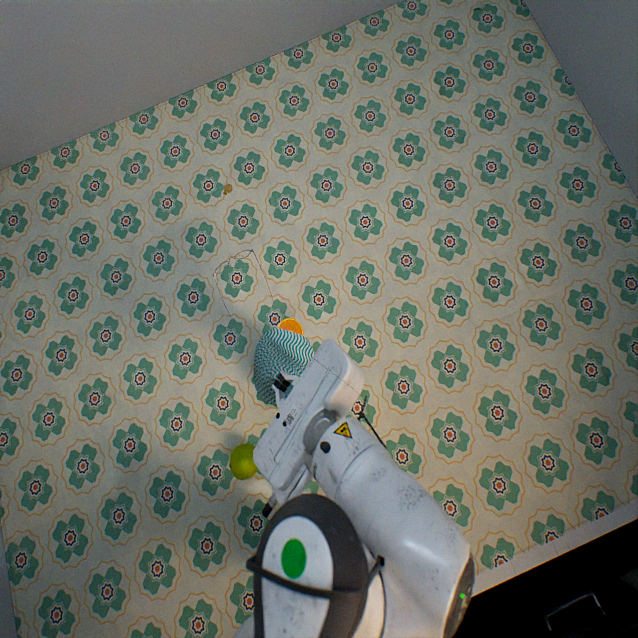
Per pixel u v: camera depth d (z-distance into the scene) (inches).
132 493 32.07
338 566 10.23
